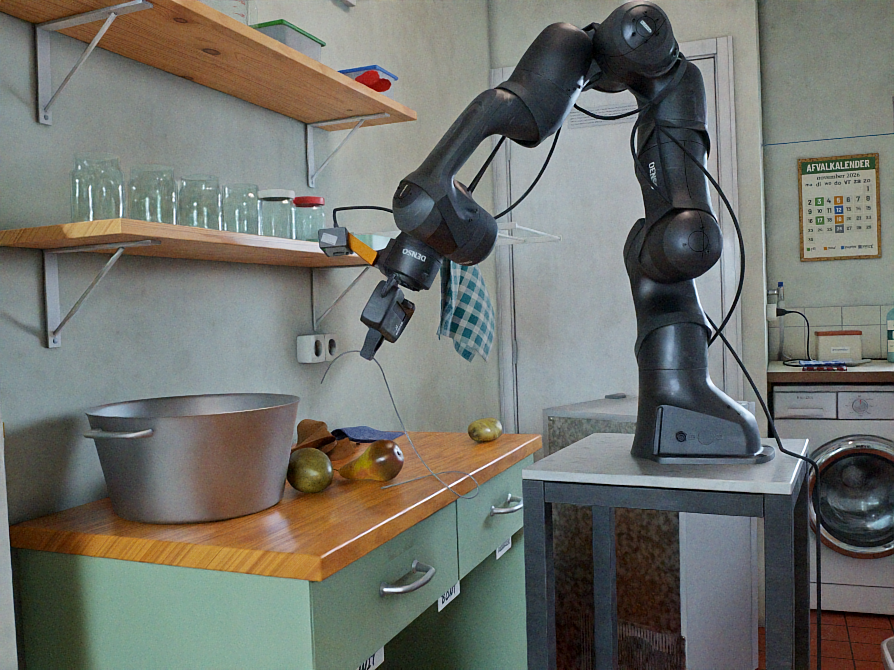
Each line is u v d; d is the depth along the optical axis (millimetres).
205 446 1133
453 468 1512
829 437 3015
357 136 2205
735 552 2467
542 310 3211
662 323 1298
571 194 3151
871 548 2938
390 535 1159
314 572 987
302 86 1647
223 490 1158
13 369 1196
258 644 1026
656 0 3002
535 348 3227
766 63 3592
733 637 2460
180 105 1549
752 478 1136
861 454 2950
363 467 1408
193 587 1060
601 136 3100
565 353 3184
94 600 1124
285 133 1882
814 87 3525
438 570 1364
